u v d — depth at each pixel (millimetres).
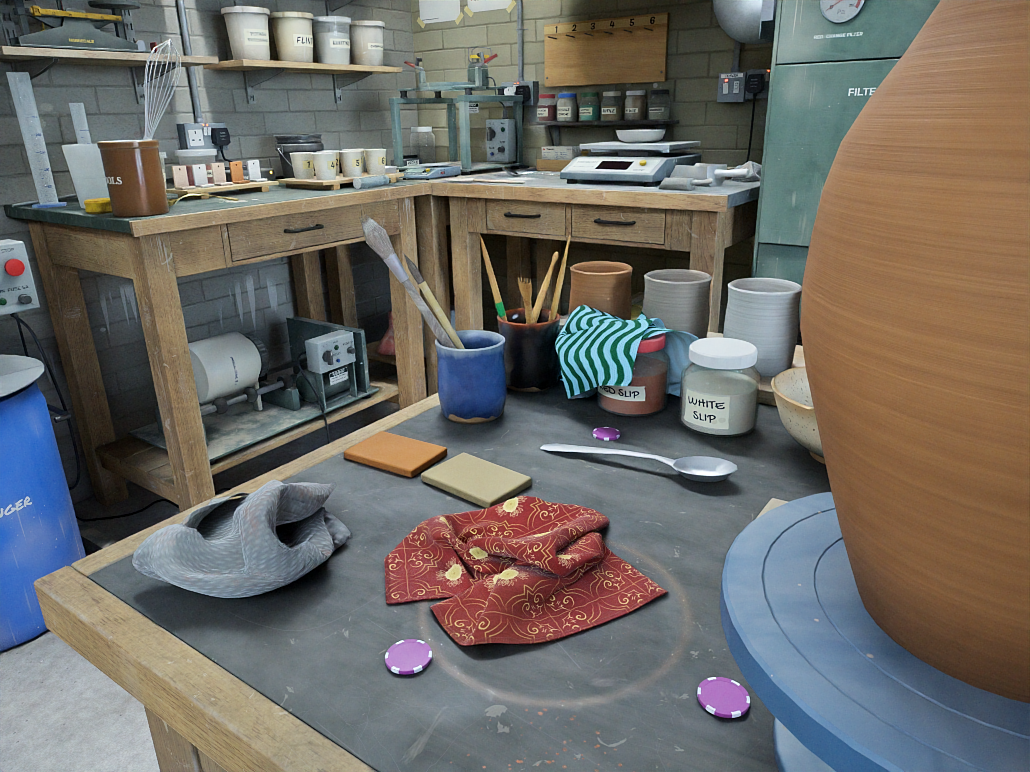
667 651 476
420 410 870
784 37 1777
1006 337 224
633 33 2470
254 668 469
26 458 1580
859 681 306
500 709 432
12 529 1567
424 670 464
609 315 997
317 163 2145
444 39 2940
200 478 1895
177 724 470
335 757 401
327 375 2358
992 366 229
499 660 471
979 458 243
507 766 394
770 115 1835
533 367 903
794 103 1794
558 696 441
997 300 224
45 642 1649
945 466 254
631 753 401
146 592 547
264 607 527
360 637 495
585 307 996
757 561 388
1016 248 219
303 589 547
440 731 418
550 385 926
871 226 260
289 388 2320
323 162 2141
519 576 517
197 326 2469
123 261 1740
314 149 2424
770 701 313
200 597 540
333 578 559
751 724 418
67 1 1977
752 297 876
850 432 292
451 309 3347
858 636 331
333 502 669
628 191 1952
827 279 287
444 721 425
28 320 2043
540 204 2182
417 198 2451
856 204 268
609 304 1007
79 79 2036
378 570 567
